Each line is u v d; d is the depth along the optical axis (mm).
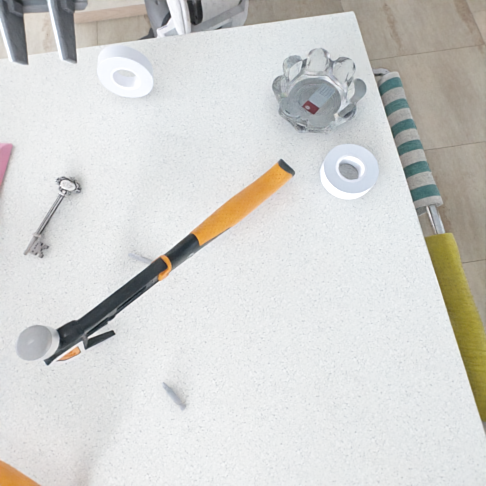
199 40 468
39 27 1452
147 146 424
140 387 346
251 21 1437
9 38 343
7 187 412
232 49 463
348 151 395
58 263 384
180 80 450
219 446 330
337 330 358
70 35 347
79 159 421
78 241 391
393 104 483
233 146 421
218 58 459
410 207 394
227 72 452
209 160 416
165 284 375
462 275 407
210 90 445
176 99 442
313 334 357
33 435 336
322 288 370
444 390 339
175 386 346
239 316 364
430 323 358
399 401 337
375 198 398
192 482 322
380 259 378
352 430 331
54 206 394
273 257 381
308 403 339
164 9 1014
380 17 1428
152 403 342
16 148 427
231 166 414
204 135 426
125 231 393
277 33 469
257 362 350
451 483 317
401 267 375
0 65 464
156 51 465
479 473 319
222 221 340
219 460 327
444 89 1322
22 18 358
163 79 451
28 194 409
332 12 1441
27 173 417
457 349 350
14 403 345
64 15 337
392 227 388
